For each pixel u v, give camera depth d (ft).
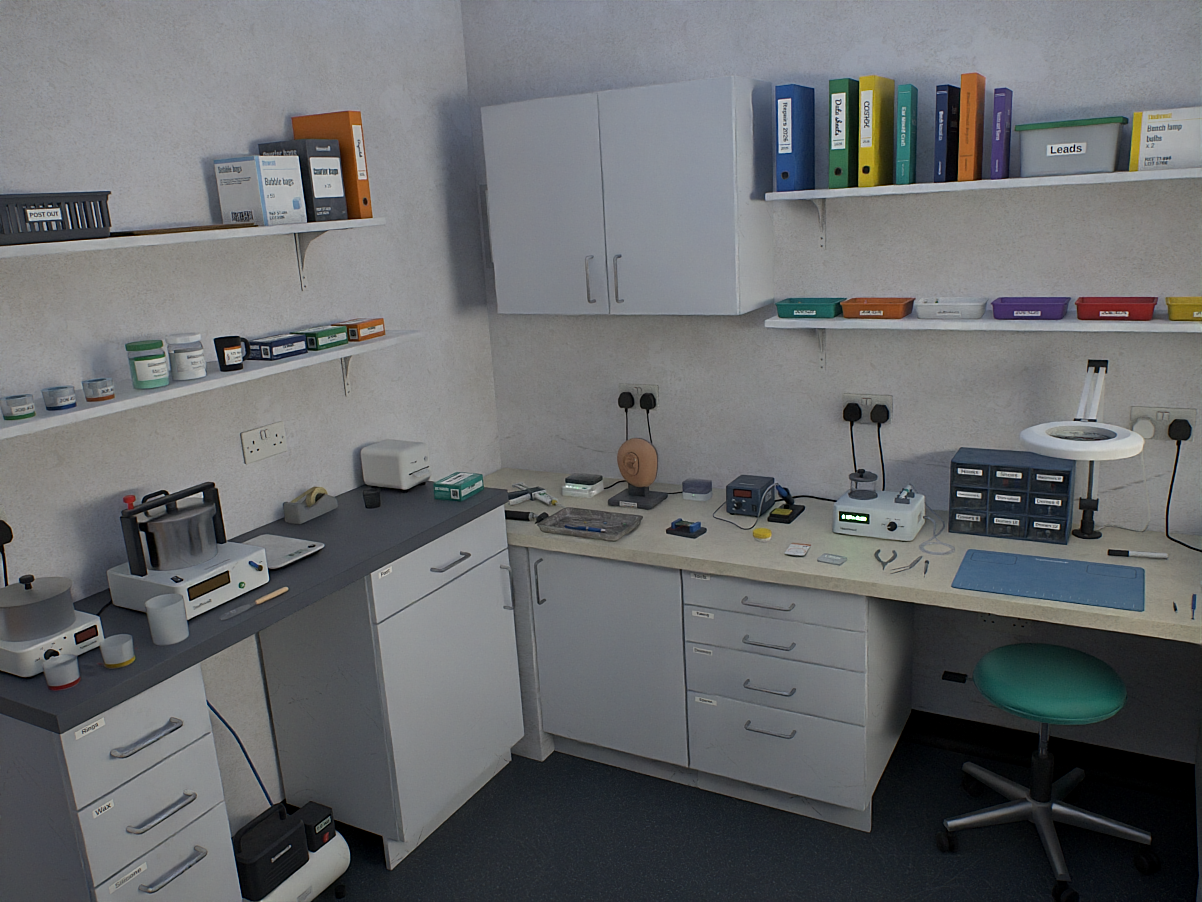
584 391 11.014
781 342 9.740
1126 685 8.959
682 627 8.907
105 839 5.921
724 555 8.569
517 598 9.726
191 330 7.911
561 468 11.437
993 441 8.988
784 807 9.082
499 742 9.601
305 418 9.053
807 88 8.730
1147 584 7.446
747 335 9.896
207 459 8.141
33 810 5.999
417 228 10.210
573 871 8.450
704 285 8.926
